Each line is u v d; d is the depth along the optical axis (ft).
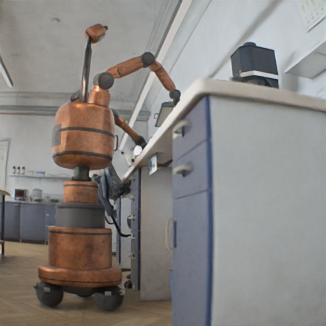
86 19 13.915
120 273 5.801
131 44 16.453
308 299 2.830
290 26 6.449
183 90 15.588
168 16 13.870
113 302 5.442
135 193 7.336
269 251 2.833
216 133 2.937
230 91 2.980
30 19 13.331
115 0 12.562
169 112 9.946
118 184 8.294
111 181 8.496
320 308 2.843
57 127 6.075
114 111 7.965
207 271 2.687
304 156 3.108
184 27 14.633
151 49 16.924
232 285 2.700
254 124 3.042
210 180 2.847
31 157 23.085
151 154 5.846
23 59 17.314
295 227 2.937
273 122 3.096
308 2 5.481
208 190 2.913
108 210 8.934
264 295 2.742
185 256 3.340
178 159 3.882
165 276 6.694
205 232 2.801
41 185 22.875
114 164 24.312
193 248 3.098
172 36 8.636
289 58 6.639
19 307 5.020
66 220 5.764
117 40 16.006
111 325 4.683
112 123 6.467
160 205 6.968
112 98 24.208
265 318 2.700
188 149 3.440
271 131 3.071
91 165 6.211
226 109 3.007
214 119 2.960
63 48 16.519
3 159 22.524
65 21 13.919
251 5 8.333
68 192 6.031
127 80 21.043
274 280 2.791
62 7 12.739
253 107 3.077
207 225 2.767
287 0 6.389
